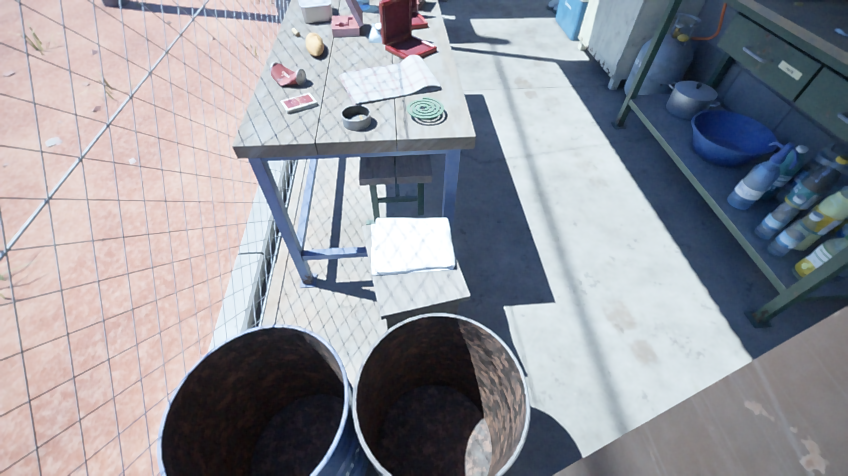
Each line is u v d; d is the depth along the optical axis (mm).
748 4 1438
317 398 1313
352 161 2161
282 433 1241
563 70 2895
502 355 934
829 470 177
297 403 1301
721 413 237
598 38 2784
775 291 1623
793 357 190
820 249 1340
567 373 1384
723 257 1739
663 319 1531
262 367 1062
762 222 1529
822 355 177
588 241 1793
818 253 1345
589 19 2895
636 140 2320
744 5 1494
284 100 1147
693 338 1479
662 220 1887
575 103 2589
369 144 1055
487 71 2873
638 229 1846
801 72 1296
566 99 2622
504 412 1039
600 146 2277
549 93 2672
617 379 1372
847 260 1195
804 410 187
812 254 1372
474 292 1604
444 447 1219
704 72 2340
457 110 1147
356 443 965
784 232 1438
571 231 1833
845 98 1174
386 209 1916
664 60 2230
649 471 313
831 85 1209
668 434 287
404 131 1074
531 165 2154
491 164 2156
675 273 1679
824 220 1385
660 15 2339
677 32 2214
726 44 1579
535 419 1282
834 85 1201
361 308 1549
